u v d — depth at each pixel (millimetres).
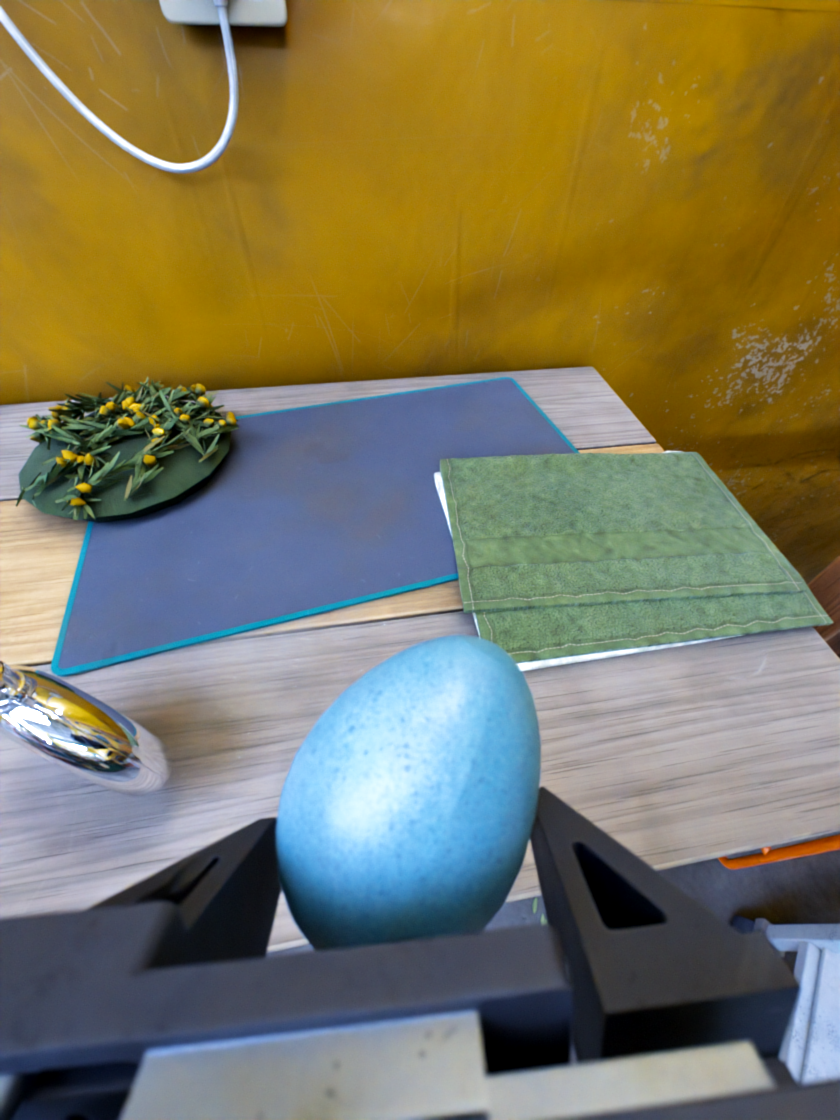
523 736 95
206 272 440
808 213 488
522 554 330
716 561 332
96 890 210
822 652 302
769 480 827
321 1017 52
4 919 65
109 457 372
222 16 292
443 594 328
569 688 282
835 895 850
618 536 345
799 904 840
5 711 171
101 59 328
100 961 59
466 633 307
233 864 88
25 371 481
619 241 479
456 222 442
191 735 259
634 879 87
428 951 57
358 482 405
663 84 389
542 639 293
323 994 54
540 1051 57
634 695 279
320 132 377
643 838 228
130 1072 56
